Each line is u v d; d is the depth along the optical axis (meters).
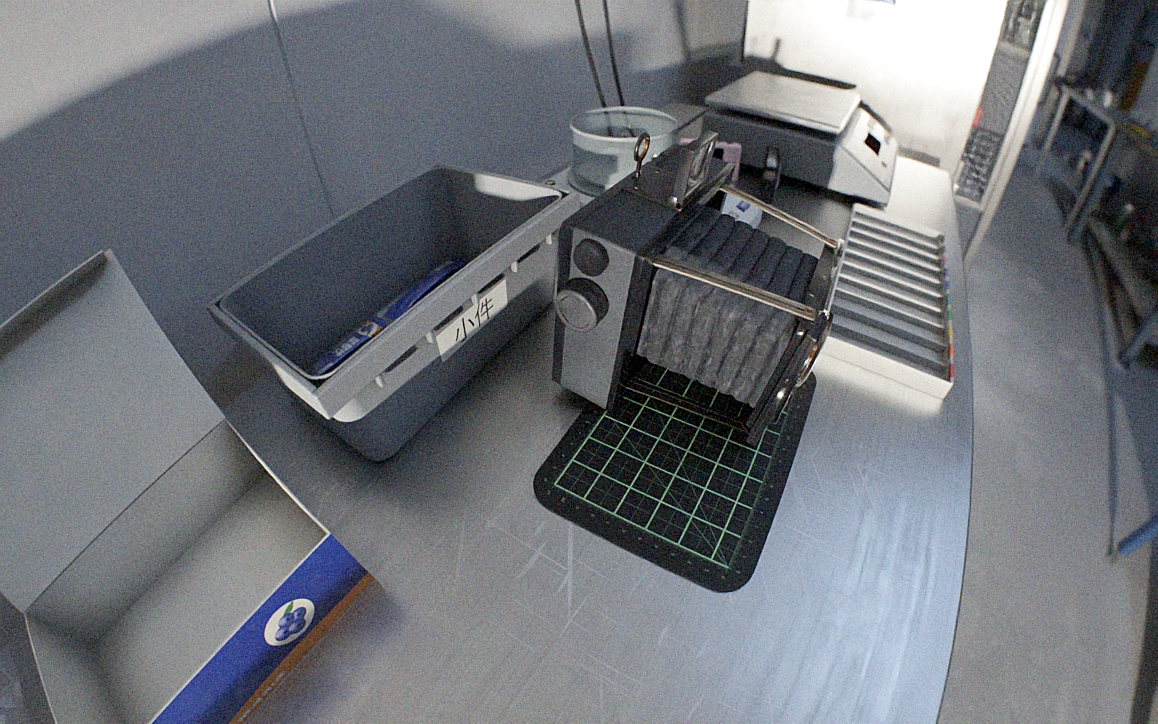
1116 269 1.623
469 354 0.417
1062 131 4.466
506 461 0.378
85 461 0.238
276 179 0.445
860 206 0.634
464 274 0.353
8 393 0.199
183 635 0.262
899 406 0.396
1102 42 4.085
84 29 0.223
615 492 0.352
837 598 0.283
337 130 0.485
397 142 0.564
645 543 0.321
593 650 0.273
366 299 0.492
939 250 0.569
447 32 0.551
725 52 1.416
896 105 0.890
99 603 0.244
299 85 0.421
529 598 0.299
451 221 0.551
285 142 0.436
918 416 0.387
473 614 0.291
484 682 0.259
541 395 0.426
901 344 0.448
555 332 0.375
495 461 0.378
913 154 0.932
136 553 0.270
